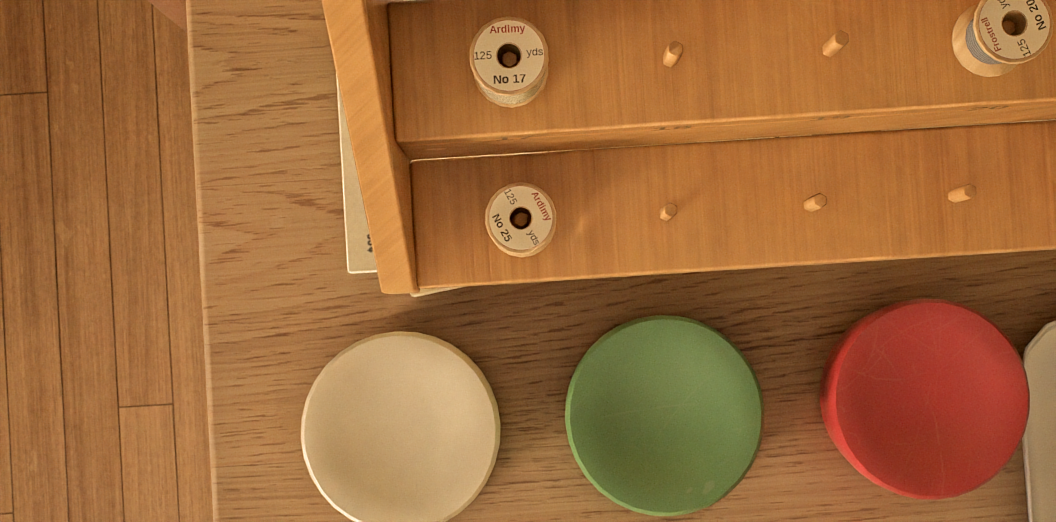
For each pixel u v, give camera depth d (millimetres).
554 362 853
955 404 804
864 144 628
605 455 803
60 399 1774
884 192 627
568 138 588
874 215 627
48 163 1784
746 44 568
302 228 857
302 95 860
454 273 627
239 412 853
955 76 567
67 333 1777
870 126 612
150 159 1784
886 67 567
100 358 1775
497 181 629
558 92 568
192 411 1772
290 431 853
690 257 627
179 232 1780
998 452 801
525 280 627
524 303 855
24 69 1789
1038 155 628
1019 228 627
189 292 1777
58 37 1790
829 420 816
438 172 629
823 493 849
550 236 597
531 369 853
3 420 1773
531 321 854
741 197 628
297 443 853
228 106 860
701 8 569
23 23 1791
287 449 852
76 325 1777
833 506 849
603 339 807
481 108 568
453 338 854
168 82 1787
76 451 1771
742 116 567
